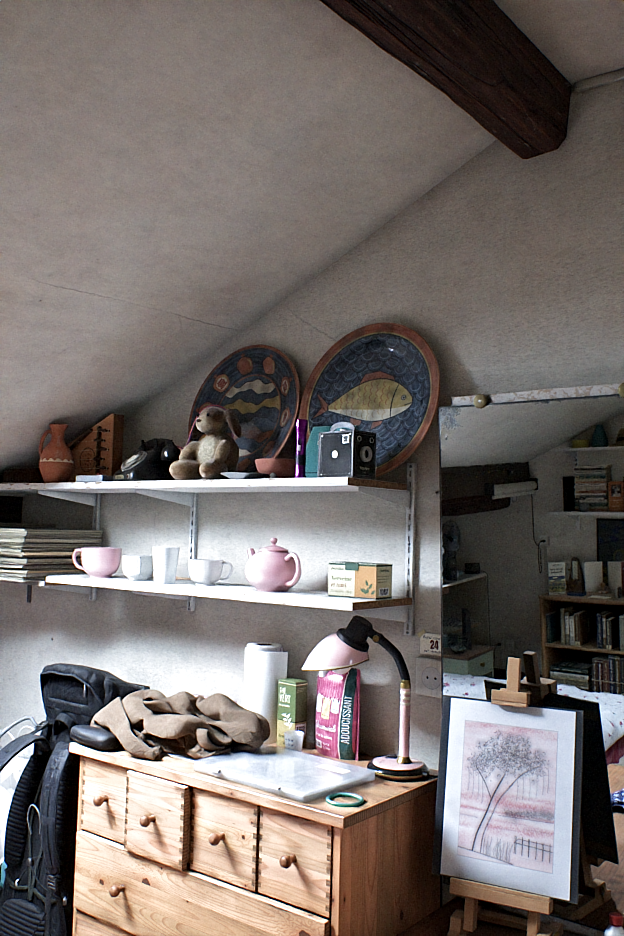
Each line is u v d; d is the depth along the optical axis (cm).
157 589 221.7
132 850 195.3
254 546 236.7
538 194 193.4
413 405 204.4
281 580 207.7
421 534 205.4
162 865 190.7
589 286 184.8
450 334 204.4
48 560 255.7
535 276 192.4
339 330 224.3
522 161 196.3
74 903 207.6
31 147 159.2
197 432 226.9
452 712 182.2
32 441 266.8
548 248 191.0
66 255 190.5
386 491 198.4
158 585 221.7
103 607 272.9
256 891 190.1
